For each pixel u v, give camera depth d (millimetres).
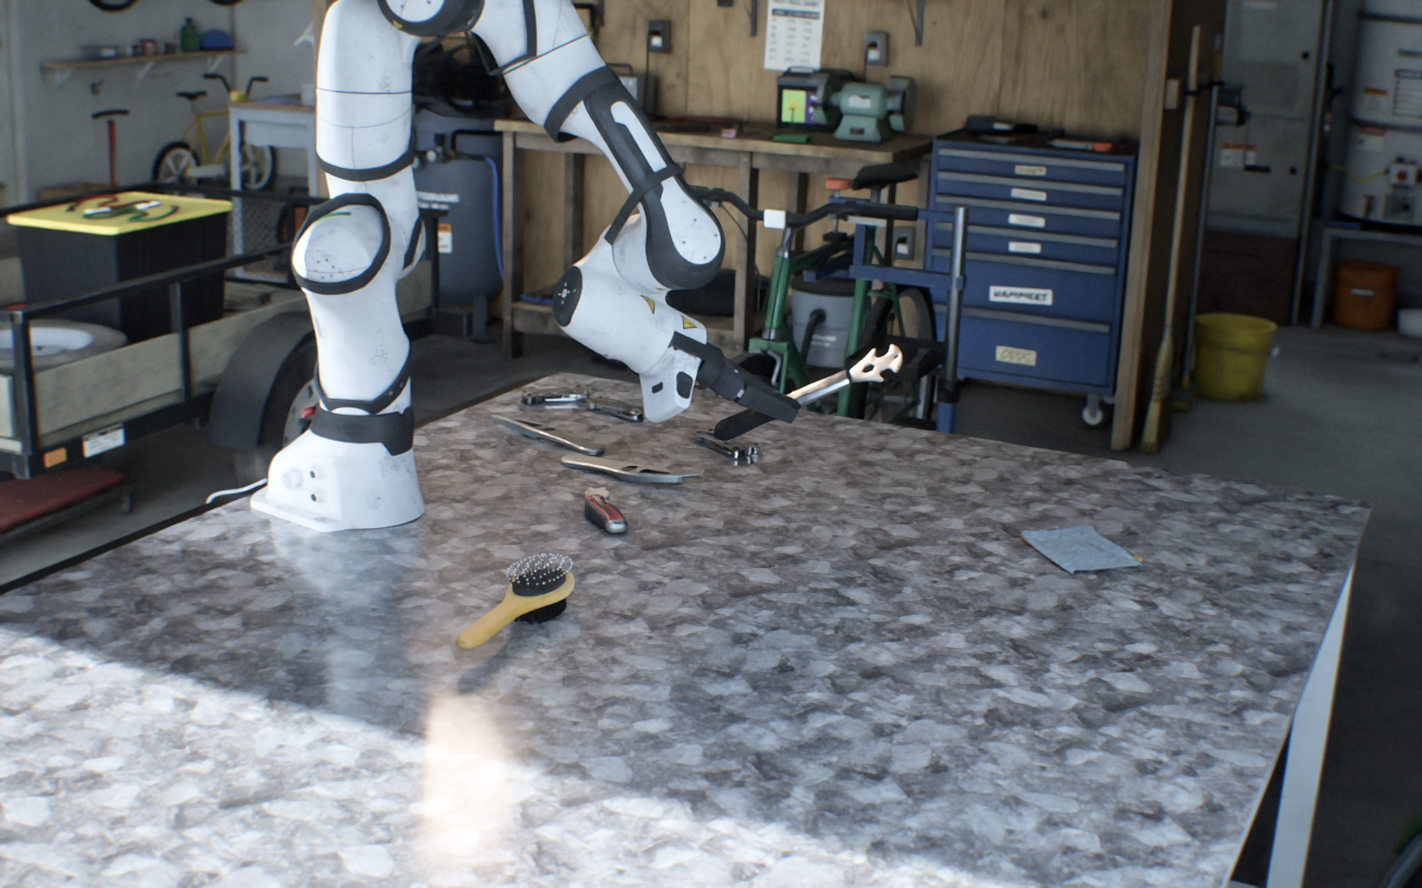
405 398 2102
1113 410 6075
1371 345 7274
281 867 1330
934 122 6194
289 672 1683
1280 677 1748
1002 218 5721
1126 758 1563
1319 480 5343
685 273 1938
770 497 2264
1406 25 7140
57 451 3864
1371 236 7379
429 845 1374
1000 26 6009
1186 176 5427
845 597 1929
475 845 1377
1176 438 5753
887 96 5915
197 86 10093
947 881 1347
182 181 10103
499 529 2108
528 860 1358
